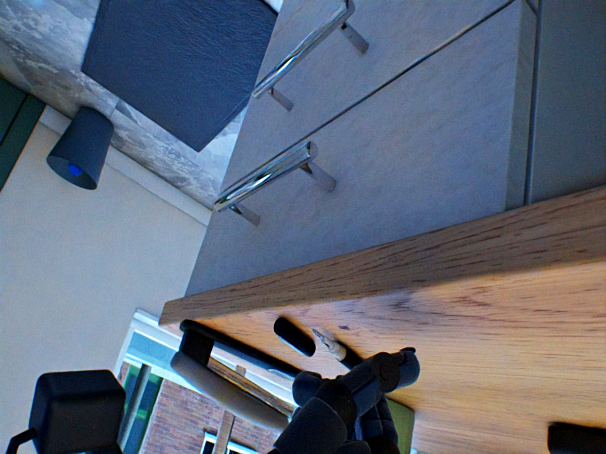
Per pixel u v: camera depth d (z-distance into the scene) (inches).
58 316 70.18
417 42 13.87
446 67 12.16
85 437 5.75
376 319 10.99
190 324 17.88
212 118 61.77
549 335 8.64
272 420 18.53
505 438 18.07
